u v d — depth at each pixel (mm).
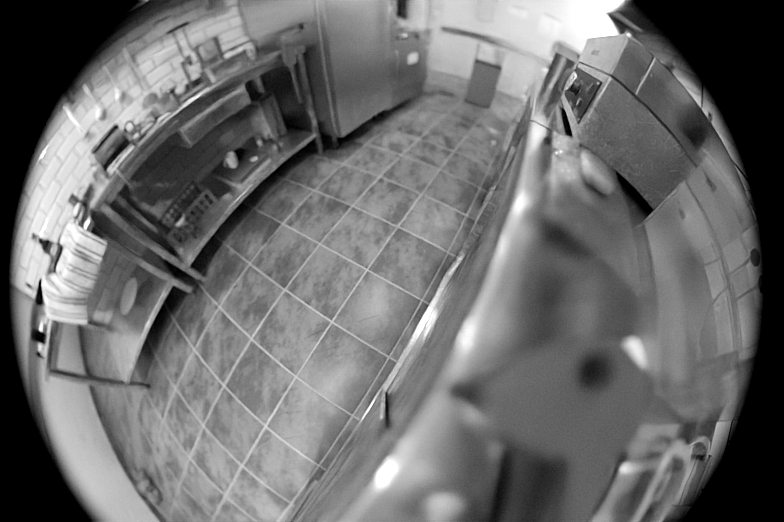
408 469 106
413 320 1050
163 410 780
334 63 832
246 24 531
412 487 101
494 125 1817
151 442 661
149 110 488
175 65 416
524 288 151
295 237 1221
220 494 630
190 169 1062
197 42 404
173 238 882
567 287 151
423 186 1378
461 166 1479
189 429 768
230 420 828
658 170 144
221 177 1119
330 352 989
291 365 959
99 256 356
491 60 1393
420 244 1205
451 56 2289
